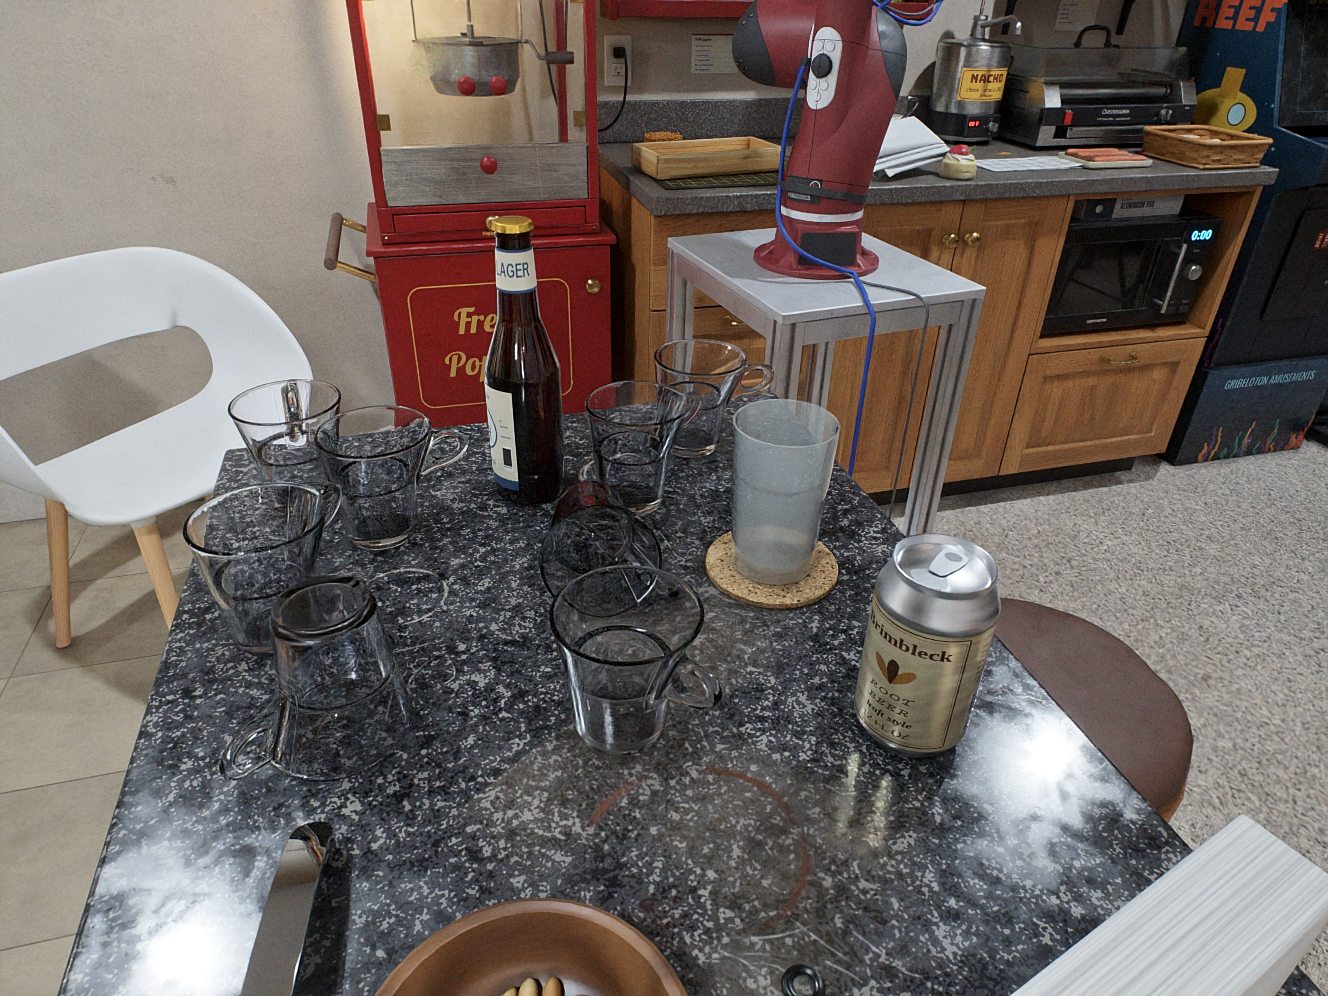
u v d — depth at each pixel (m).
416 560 0.657
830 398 2.119
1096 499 2.516
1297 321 2.552
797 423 0.867
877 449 2.243
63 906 1.382
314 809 0.463
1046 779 0.490
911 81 2.378
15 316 1.690
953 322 1.366
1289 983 0.393
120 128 1.944
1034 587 2.150
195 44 1.903
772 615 0.609
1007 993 0.387
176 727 0.511
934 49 2.350
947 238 1.951
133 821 0.455
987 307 2.109
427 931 0.406
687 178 1.864
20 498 2.287
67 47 1.846
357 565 0.650
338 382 2.374
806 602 0.617
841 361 2.073
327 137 2.065
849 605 0.621
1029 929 0.413
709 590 0.632
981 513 2.439
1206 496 2.542
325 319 2.279
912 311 1.323
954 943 0.406
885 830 0.459
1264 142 2.064
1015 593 2.127
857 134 1.305
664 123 2.239
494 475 0.728
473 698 0.535
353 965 0.392
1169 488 2.578
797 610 0.615
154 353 2.207
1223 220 2.244
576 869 0.436
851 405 2.156
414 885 0.426
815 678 0.556
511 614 0.605
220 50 1.921
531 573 0.646
